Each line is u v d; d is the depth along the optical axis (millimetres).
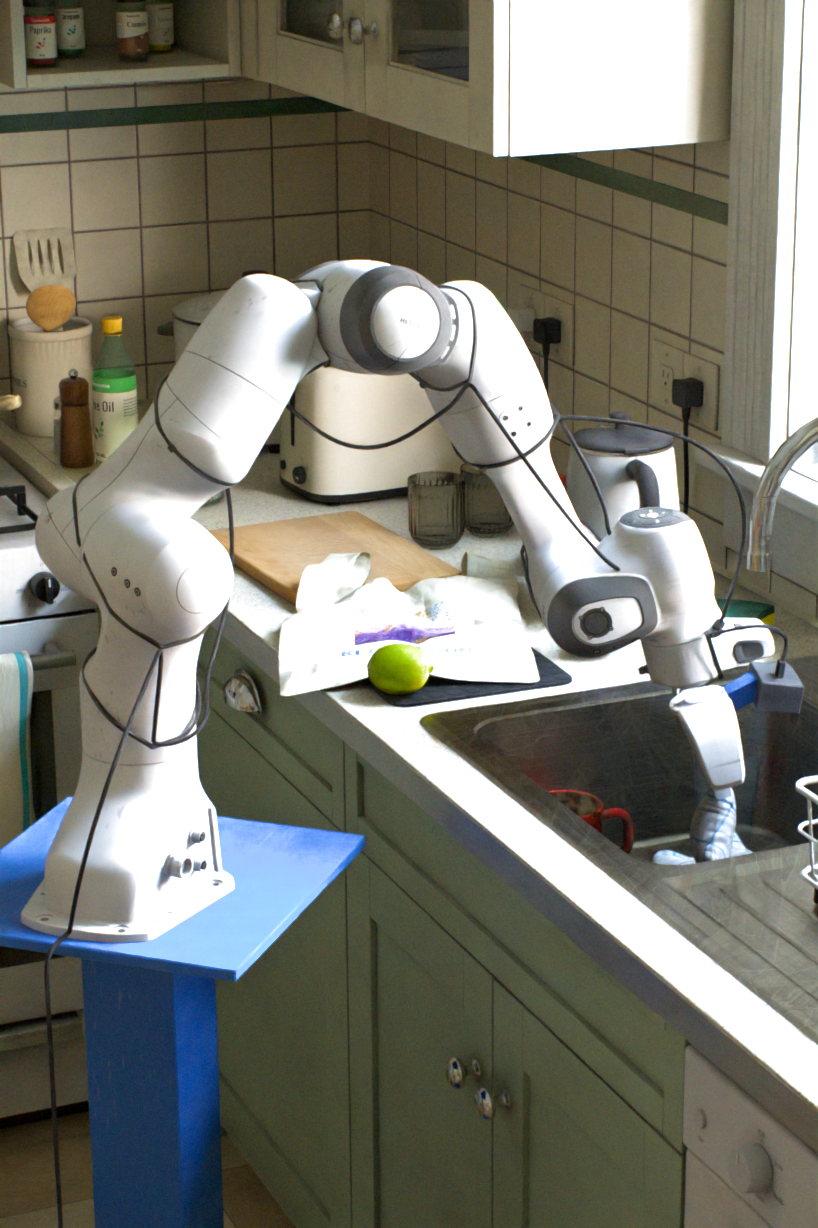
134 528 2520
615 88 3160
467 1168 2884
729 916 2446
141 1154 2749
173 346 4274
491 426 2682
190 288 4257
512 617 3219
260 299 2572
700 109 3211
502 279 3905
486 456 2705
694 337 3402
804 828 2989
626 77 3161
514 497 2834
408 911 2944
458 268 4043
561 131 3149
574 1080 2596
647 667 2837
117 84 4115
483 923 2773
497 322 2670
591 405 3694
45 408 4068
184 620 2507
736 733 2773
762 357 3234
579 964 2568
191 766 2645
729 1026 2232
